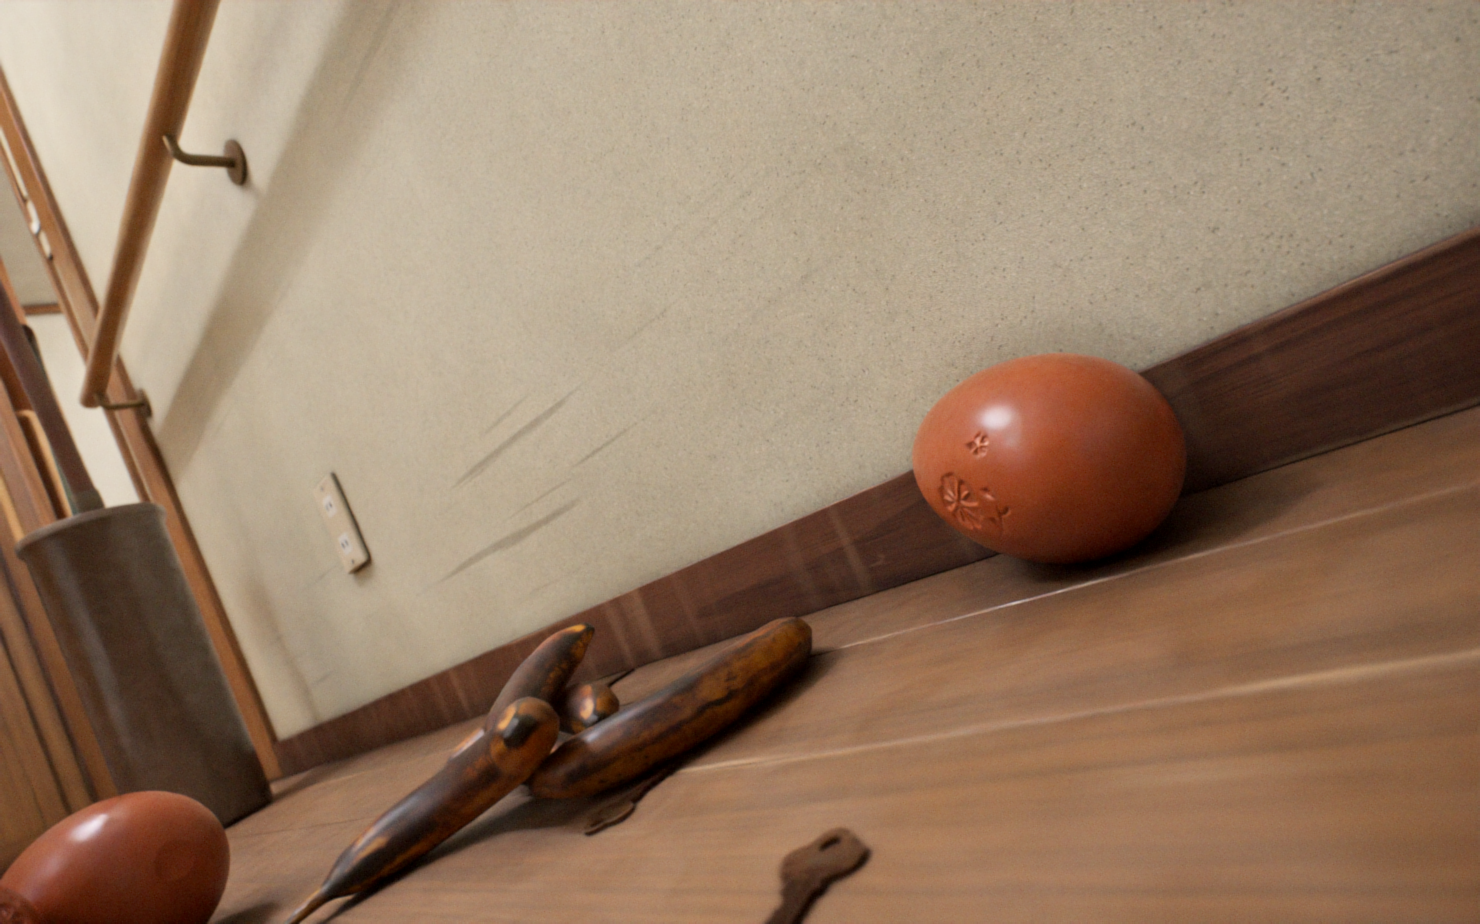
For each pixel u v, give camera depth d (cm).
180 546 150.2
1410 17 29.9
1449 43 29.4
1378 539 22.5
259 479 119.4
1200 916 12.1
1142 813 15.2
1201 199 35.5
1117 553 32.7
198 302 118.1
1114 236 38.0
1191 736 17.1
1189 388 36.2
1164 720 18.2
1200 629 22.2
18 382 232.9
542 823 34.1
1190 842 13.8
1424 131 30.4
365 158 79.1
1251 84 33.4
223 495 131.9
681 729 33.0
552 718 33.0
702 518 60.6
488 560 82.4
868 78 44.0
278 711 140.8
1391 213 31.6
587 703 45.7
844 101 45.2
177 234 117.0
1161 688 19.8
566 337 65.8
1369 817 12.4
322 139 83.6
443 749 74.9
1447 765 12.7
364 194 80.8
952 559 46.1
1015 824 16.9
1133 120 36.4
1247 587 23.5
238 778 101.6
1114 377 31.0
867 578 50.3
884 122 44.0
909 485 46.7
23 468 216.2
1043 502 30.6
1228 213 35.0
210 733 101.0
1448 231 30.6
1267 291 34.7
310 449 104.7
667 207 55.5
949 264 43.6
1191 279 36.4
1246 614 21.8
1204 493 36.4
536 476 73.3
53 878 37.3
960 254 43.0
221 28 92.3
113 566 100.4
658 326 58.8
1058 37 37.6
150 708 97.9
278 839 67.5
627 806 30.1
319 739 125.6
